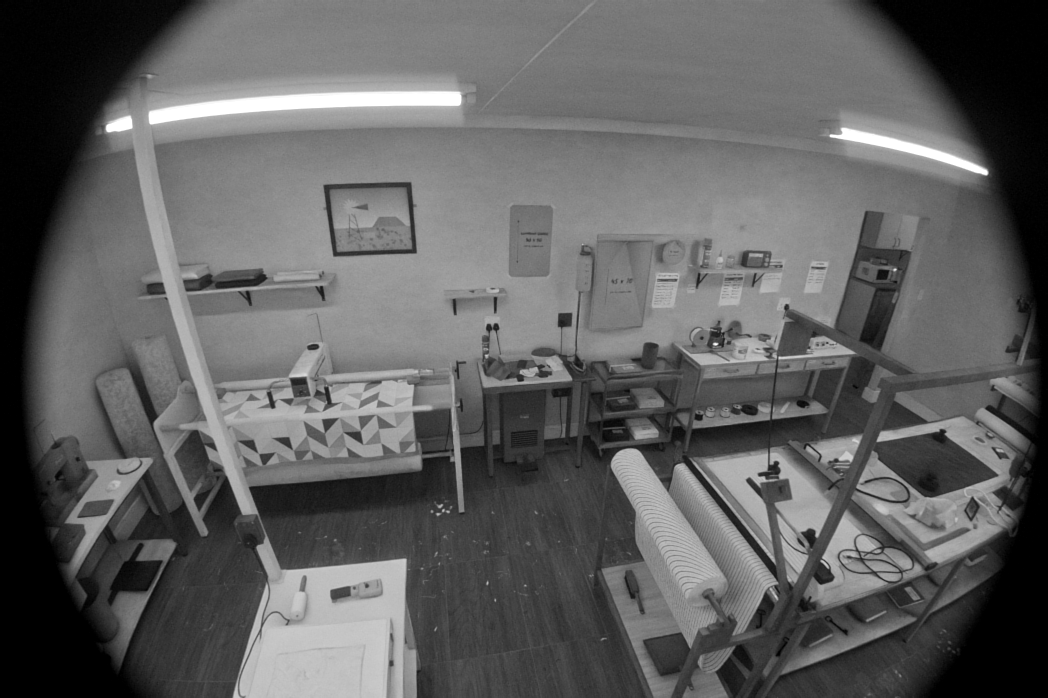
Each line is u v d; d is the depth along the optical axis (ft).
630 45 3.243
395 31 2.900
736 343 11.671
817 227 12.054
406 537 9.843
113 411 8.584
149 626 7.267
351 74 4.392
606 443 12.473
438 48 3.446
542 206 10.387
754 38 2.733
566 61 3.926
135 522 9.522
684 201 10.997
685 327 12.669
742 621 5.878
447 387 11.329
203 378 4.273
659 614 7.649
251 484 9.601
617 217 10.858
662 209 10.984
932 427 8.853
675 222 11.203
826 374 17.892
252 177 8.858
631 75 4.458
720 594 5.214
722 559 6.383
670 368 12.244
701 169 10.705
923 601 7.341
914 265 13.516
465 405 12.386
